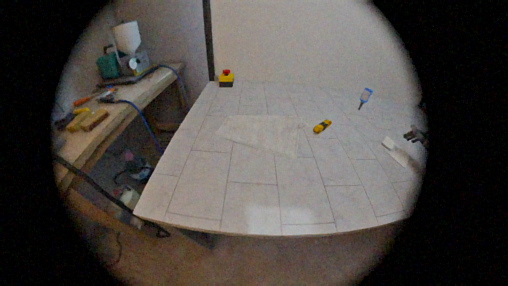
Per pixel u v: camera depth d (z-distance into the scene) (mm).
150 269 653
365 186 292
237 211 265
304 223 243
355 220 235
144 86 705
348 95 694
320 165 347
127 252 702
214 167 343
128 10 776
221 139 418
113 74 749
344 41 572
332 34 562
